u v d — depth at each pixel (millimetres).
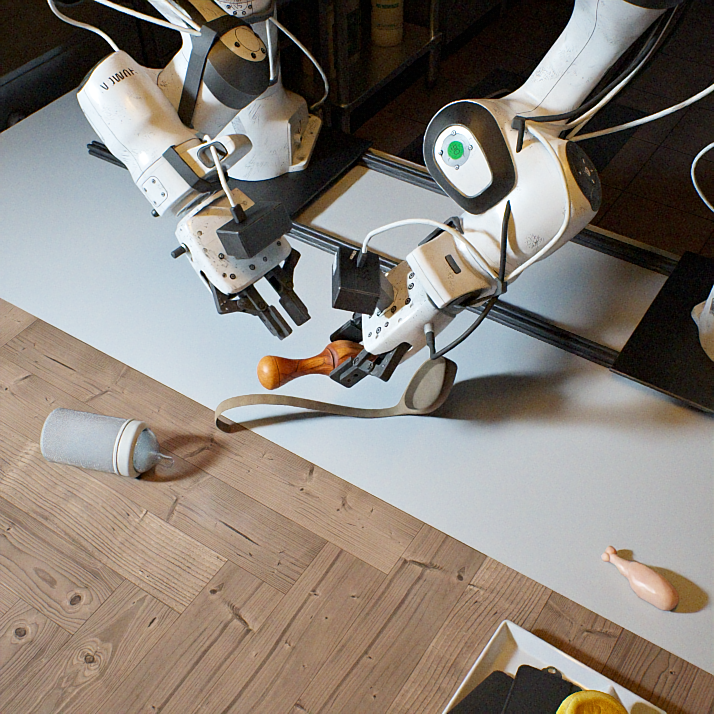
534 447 1157
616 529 1070
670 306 1295
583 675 928
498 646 953
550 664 944
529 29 3581
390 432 1179
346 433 1180
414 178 1546
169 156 986
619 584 1019
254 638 983
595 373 1244
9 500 1116
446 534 1069
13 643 985
